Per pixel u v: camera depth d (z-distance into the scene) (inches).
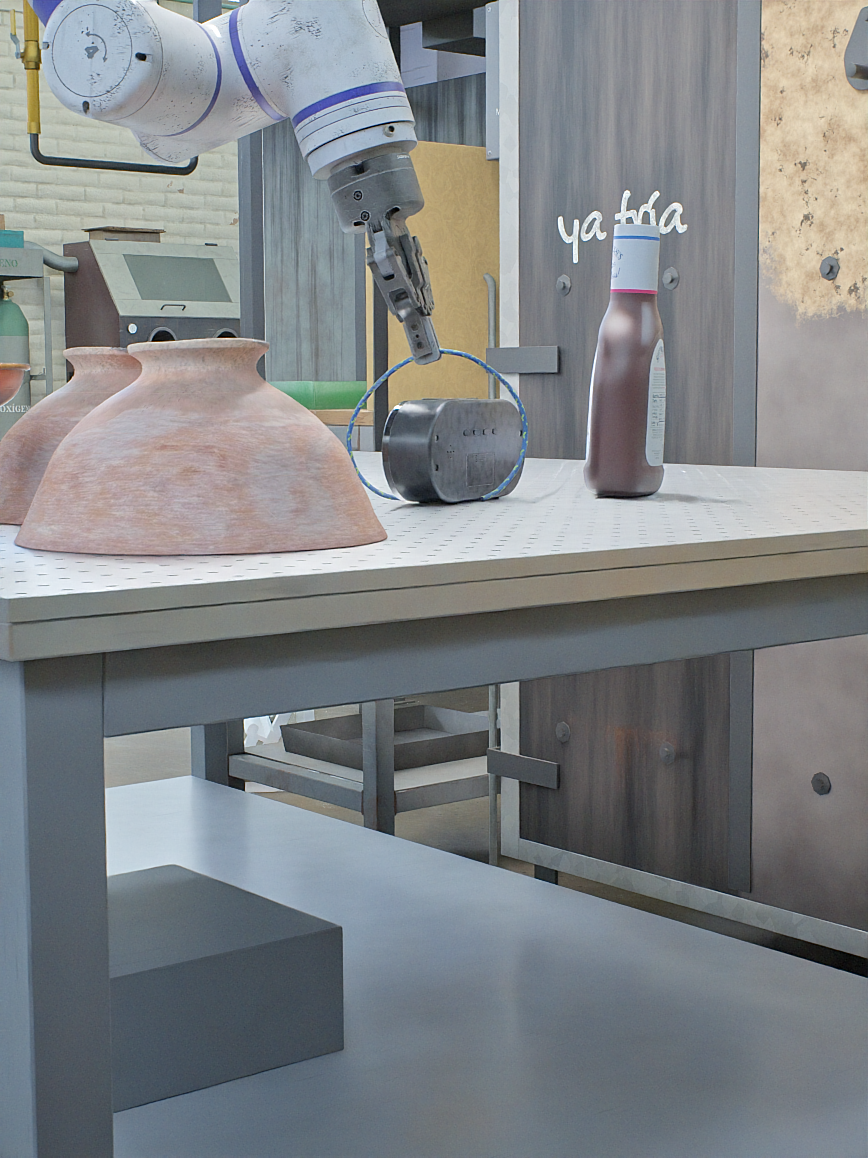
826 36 95.15
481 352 128.92
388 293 61.62
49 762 36.37
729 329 101.48
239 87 62.27
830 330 96.26
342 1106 67.75
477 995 79.98
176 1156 63.43
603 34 107.19
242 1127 65.88
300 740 138.88
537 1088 69.38
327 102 61.18
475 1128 65.68
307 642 39.99
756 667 101.69
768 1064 71.69
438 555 43.31
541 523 53.10
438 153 125.18
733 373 101.48
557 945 87.04
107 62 57.19
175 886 78.91
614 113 106.96
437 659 42.27
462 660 42.74
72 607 35.94
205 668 38.44
